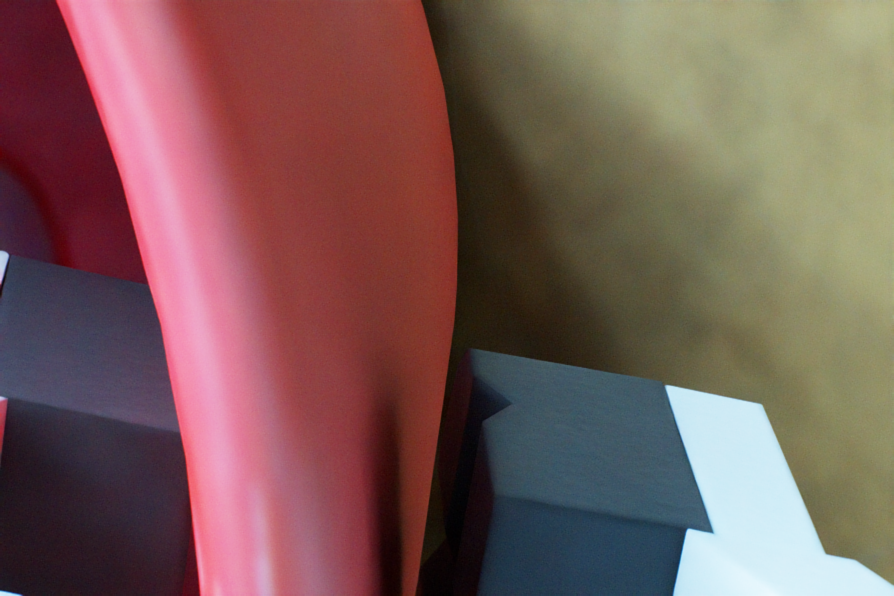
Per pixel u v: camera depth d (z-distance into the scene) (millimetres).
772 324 179
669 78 178
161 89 84
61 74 179
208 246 85
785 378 179
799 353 179
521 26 180
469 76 182
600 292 182
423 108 154
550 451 103
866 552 180
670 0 177
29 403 96
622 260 181
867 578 98
